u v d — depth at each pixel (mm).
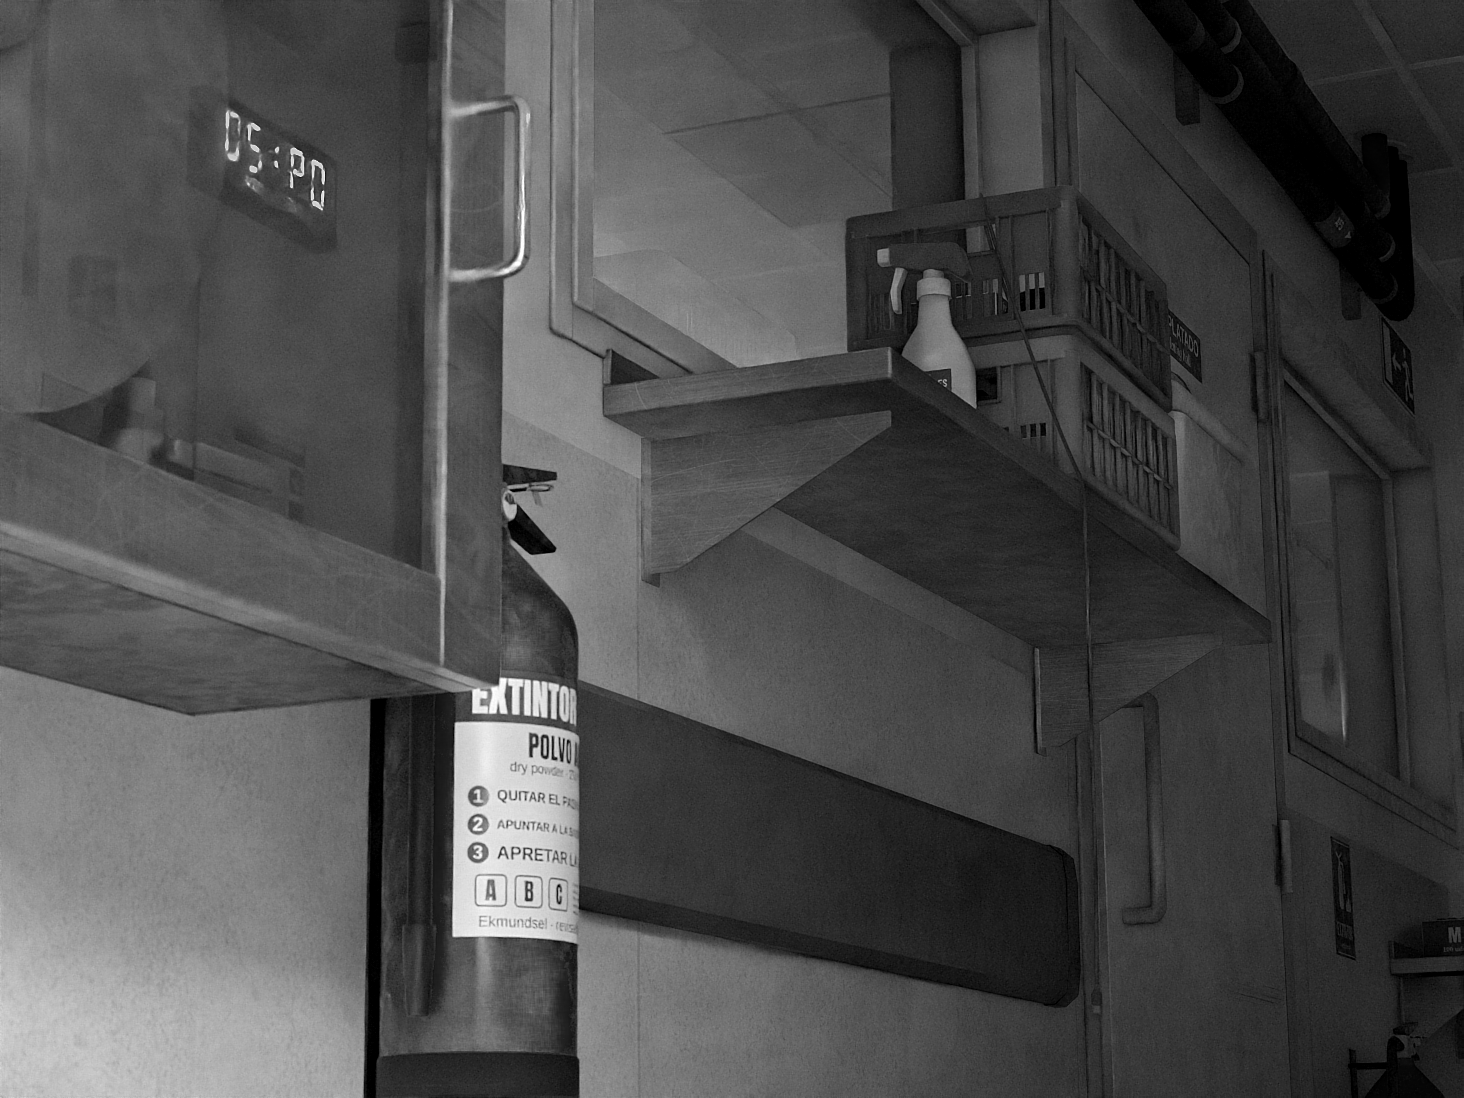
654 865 2677
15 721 1910
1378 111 5847
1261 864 4792
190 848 2074
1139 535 3312
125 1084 1978
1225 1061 4471
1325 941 5201
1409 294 6020
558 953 2211
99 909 1972
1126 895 4087
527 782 2217
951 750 3531
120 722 2014
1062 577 3439
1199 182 4892
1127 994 4044
